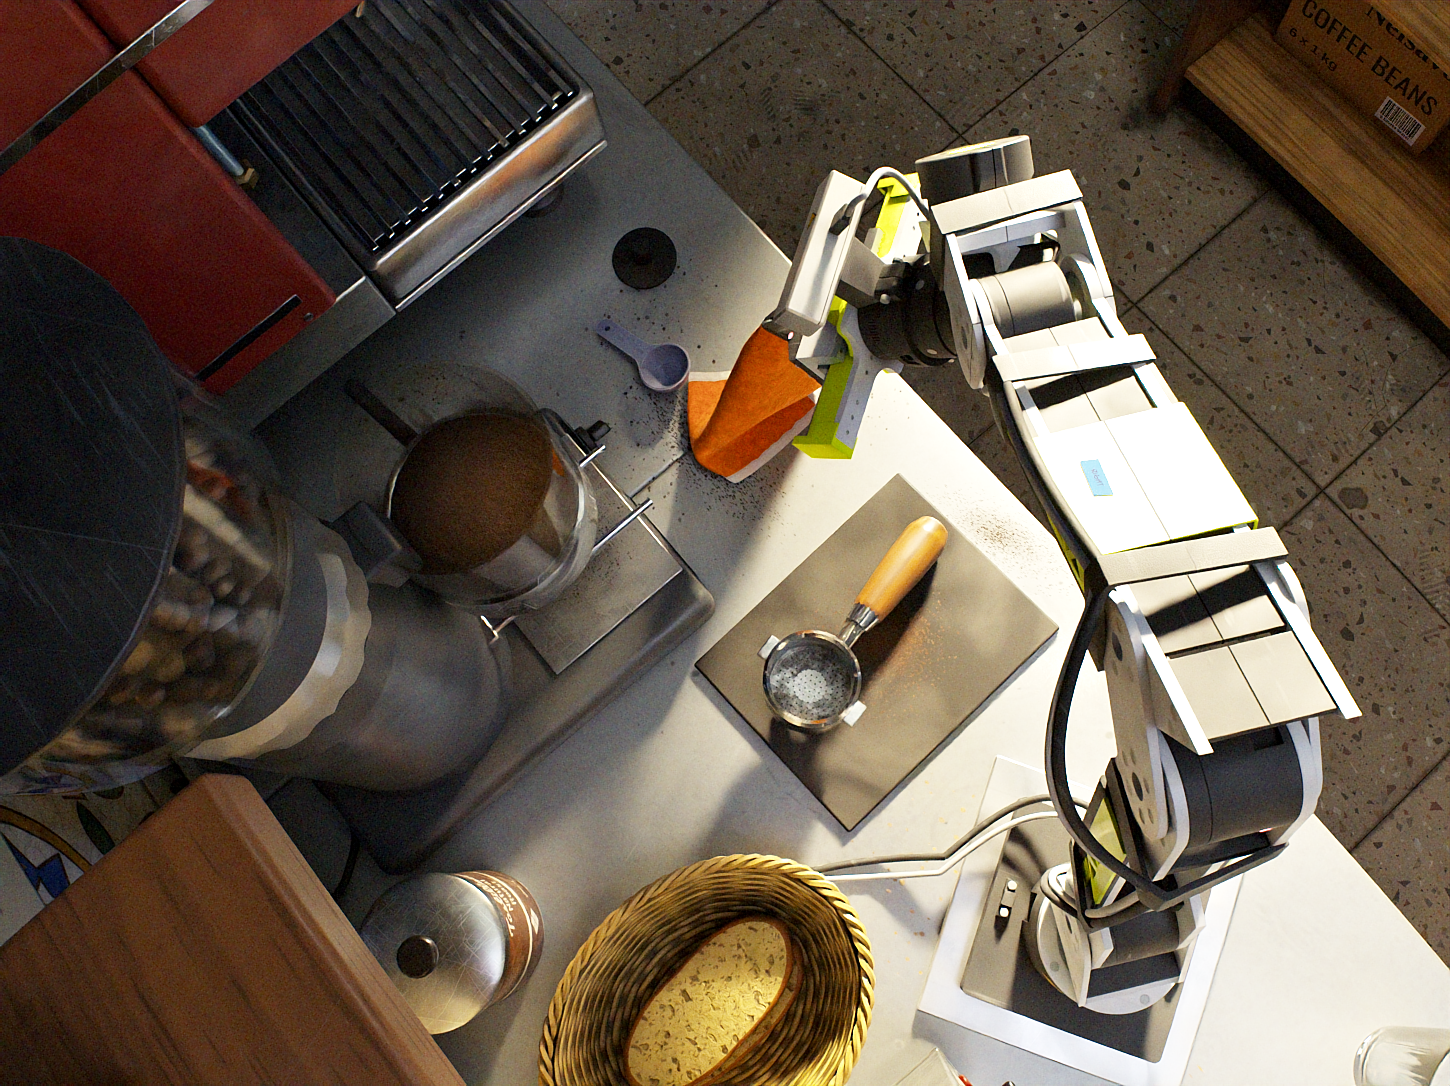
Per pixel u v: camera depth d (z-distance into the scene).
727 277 0.992
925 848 0.882
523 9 1.064
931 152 1.985
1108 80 1.987
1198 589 0.474
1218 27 1.792
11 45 0.525
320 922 0.347
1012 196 0.617
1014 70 2.005
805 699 0.867
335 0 0.645
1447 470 1.801
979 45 2.020
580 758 0.917
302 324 0.853
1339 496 1.807
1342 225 1.843
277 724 0.594
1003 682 0.898
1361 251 1.846
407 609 0.692
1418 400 1.828
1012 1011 0.831
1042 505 0.551
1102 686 0.896
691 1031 0.835
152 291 0.724
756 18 2.066
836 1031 0.824
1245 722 0.431
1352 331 1.861
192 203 0.691
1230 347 1.871
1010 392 0.546
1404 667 1.745
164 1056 0.338
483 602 0.716
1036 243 0.665
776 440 0.955
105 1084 0.337
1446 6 1.416
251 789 0.374
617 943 0.847
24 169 0.587
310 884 0.361
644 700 0.922
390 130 0.952
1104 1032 0.823
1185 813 0.474
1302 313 1.874
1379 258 1.776
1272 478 1.822
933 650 0.906
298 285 0.816
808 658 0.876
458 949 0.768
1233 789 0.472
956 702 0.896
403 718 0.710
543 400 0.982
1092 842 0.500
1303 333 1.867
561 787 0.913
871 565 0.924
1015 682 0.902
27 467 0.387
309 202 0.932
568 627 0.885
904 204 0.760
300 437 0.993
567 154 0.923
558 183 0.942
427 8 0.974
